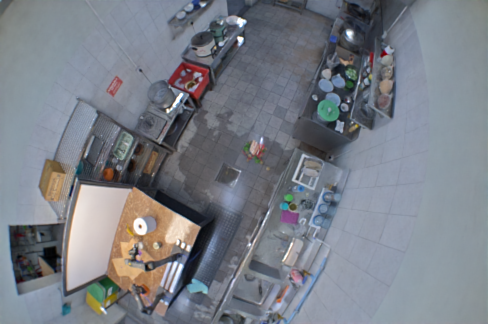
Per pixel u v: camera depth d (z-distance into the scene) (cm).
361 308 66.6
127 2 102.5
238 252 242.7
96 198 121.5
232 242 245.7
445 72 67.1
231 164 270.0
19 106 46.0
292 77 307.6
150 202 173.2
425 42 89.9
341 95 208.9
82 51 89.6
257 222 253.8
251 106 291.2
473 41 37.4
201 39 218.4
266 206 259.4
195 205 254.4
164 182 258.9
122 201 164.9
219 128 281.0
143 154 220.6
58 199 88.4
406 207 78.6
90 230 117.1
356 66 227.6
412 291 44.8
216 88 296.0
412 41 110.8
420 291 40.8
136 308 202.2
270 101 294.7
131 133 158.7
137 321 193.9
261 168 271.0
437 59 75.3
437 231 50.0
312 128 215.8
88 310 130.3
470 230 32.1
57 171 84.8
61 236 213.4
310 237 171.1
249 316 148.0
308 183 183.0
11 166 46.0
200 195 258.0
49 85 70.8
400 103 119.6
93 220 120.7
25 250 167.0
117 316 167.3
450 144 58.5
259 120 286.6
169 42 197.9
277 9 353.4
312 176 181.3
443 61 68.7
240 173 267.9
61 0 39.7
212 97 292.0
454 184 49.8
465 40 44.2
